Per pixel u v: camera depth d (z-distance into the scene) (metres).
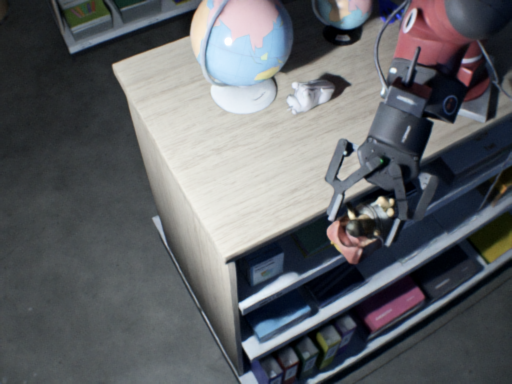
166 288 1.879
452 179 1.257
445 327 1.761
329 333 1.468
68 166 2.220
